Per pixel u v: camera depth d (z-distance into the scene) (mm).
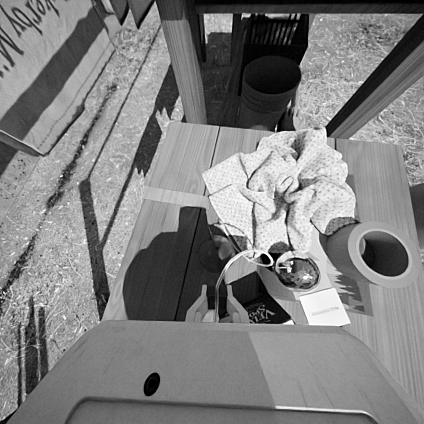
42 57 300
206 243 208
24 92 285
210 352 81
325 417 60
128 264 290
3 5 245
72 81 358
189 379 71
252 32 883
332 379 69
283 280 208
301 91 1133
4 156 1176
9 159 1162
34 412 59
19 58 271
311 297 249
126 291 276
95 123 1203
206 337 89
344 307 242
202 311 126
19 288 867
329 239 268
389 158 311
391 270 225
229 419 60
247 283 264
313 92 1120
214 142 358
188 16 288
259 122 636
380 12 273
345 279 254
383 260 245
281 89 644
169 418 61
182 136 370
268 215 274
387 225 229
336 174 255
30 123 303
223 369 74
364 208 286
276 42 844
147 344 86
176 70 381
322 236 277
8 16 251
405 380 213
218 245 194
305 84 1150
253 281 264
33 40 284
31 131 307
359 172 308
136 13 479
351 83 1118
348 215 275
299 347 83
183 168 343
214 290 138
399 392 65
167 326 97
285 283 207
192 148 358
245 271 270
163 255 290
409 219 274
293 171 281
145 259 290
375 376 70
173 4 275
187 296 266
